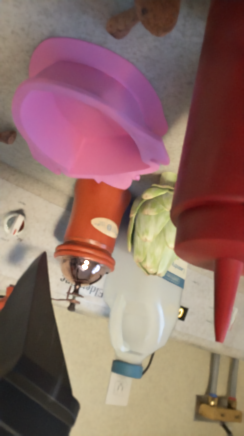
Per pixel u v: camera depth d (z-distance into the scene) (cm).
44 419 10.2
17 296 14.7
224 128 13.3
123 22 22.4
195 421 95.3
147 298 44.1
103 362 79.4
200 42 24.4
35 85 25.0
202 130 14.1
